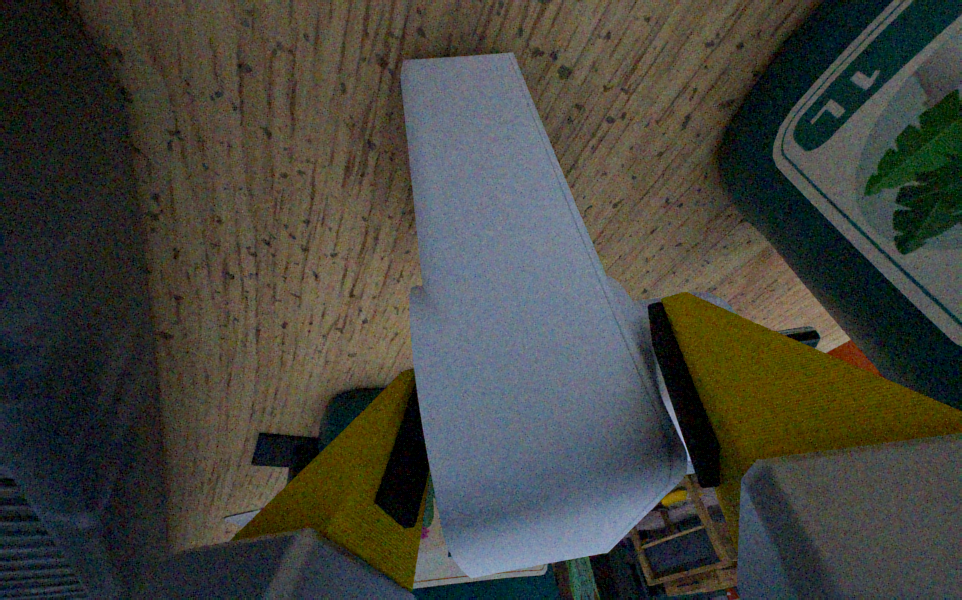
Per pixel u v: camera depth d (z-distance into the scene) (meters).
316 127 0.115
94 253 0.097
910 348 0.090
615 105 0.124
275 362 0.190
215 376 0.192
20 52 0.078
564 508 0.050
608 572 0.347
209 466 0.259
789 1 0.112
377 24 0.101
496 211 0.071
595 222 0.155
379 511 0.053
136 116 0.109
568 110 0.122
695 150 0.140
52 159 0.079
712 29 0.114
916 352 0.089
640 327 0.059
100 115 0.092
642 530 5.013
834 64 0.105
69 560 0.158
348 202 0.133
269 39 0.100
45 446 0.099
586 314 0.057
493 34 0.106
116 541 0.171
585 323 0.057
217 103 0.108
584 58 0.113
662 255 0.175
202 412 0.212
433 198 0.073
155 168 0.118
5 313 0.070
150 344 0.158
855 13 0.104
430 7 0.100
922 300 0.087
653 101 0.125
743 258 0.186
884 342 0.095
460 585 0.178
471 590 0.179
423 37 0.104
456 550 0.059
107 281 0.107
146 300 0.142
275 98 0.109
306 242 0.142
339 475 0.051
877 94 0.097
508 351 0.054
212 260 0.143
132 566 0.217
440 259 0.064
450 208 0.071
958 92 0.085
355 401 0.209
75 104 0.085
